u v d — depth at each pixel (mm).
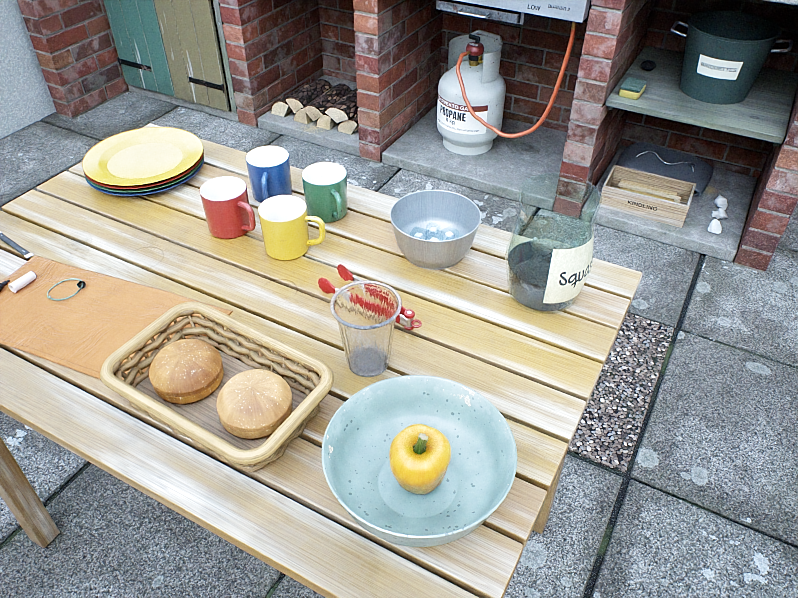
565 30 2686
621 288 1084
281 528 767
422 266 1120
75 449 856
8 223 1219
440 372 947
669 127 2708
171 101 3244
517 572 1495
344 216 1236
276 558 740
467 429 838
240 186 1189
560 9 2063
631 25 2205
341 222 1222
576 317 1032
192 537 1558
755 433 1780
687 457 1723
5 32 2871
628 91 2208
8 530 1570
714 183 2616
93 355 969
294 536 760
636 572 1492
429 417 856
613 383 1910
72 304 1052
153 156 1347
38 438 1767
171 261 1136
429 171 2730
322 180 1244
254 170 1219
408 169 2777
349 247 1166
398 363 960
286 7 2971
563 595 1456
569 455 1733
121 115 3159
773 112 2144
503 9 2307
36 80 3065
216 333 964
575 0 2032
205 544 1545
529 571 1497
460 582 725
